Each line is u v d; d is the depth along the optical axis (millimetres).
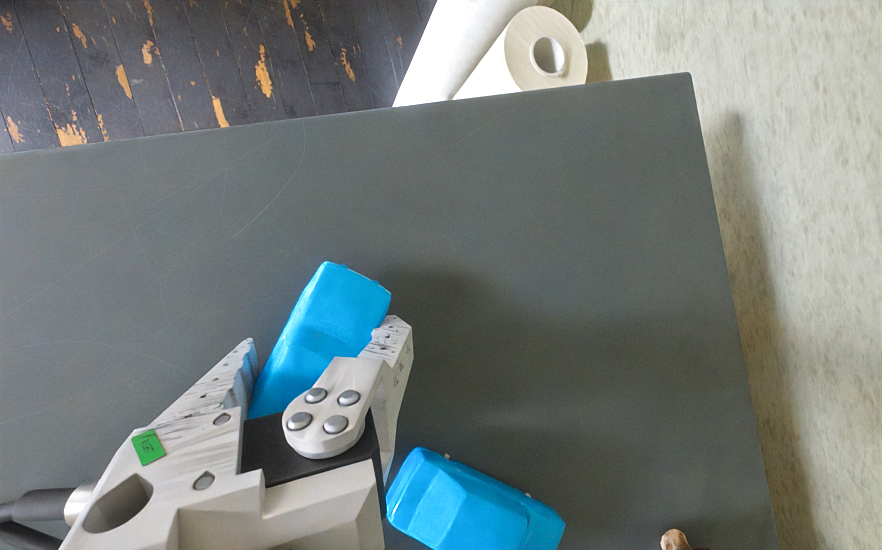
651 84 244
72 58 826
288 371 140
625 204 237
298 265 174
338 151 180
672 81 250
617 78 421
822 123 274
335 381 109
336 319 155
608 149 233
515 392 212
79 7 830
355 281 161
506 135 210
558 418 221
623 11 394
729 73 320
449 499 166
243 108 936
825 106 270
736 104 321
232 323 166
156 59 877
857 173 264
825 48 263
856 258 276
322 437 89
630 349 239
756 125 312
